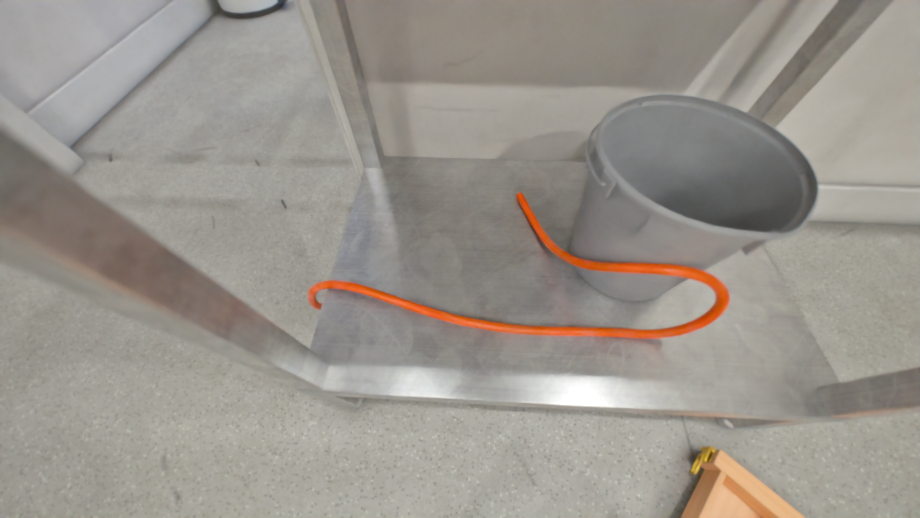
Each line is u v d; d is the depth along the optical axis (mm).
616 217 355
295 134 1011
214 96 1133
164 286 191
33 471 531
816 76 444
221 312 236
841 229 792
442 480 522
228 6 1443
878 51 490
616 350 435
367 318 463
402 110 623
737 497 496
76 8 994
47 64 932
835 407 384
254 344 275
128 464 536
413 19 491
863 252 754
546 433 557
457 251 525
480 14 480
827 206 756
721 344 438
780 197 348
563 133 647
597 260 433
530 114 615
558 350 436
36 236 132
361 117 540
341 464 535
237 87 1163
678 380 414
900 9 444
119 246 165
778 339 441
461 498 509
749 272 499
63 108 963
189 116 1070
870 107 565
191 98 1128
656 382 413
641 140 444
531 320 460
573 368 423
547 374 419
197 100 1121
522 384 413
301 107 1090
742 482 476
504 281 494
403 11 482
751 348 435
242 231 804
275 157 953
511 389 410
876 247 762
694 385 410
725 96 564
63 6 962
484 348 439
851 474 520
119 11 1116
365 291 462
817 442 545
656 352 433
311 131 1019
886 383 337
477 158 713
